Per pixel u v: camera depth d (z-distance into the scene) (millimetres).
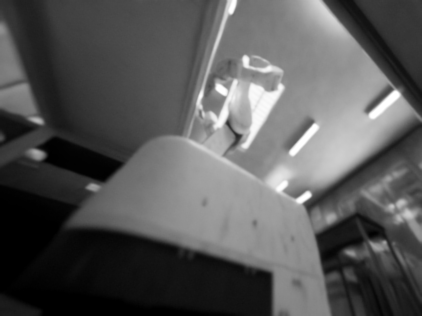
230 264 210
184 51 502
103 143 731
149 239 171
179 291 163
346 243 1807
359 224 1353
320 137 3506
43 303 223
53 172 730
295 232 323
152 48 499
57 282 128
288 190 4752
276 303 217
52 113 619
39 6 443
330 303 3459
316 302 261
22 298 172
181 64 526
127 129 698
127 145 757
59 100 621
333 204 4422
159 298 151
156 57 515
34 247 837
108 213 169
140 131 703
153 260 163
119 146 762
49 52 515
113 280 139
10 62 825
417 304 1166
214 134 547
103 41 491
